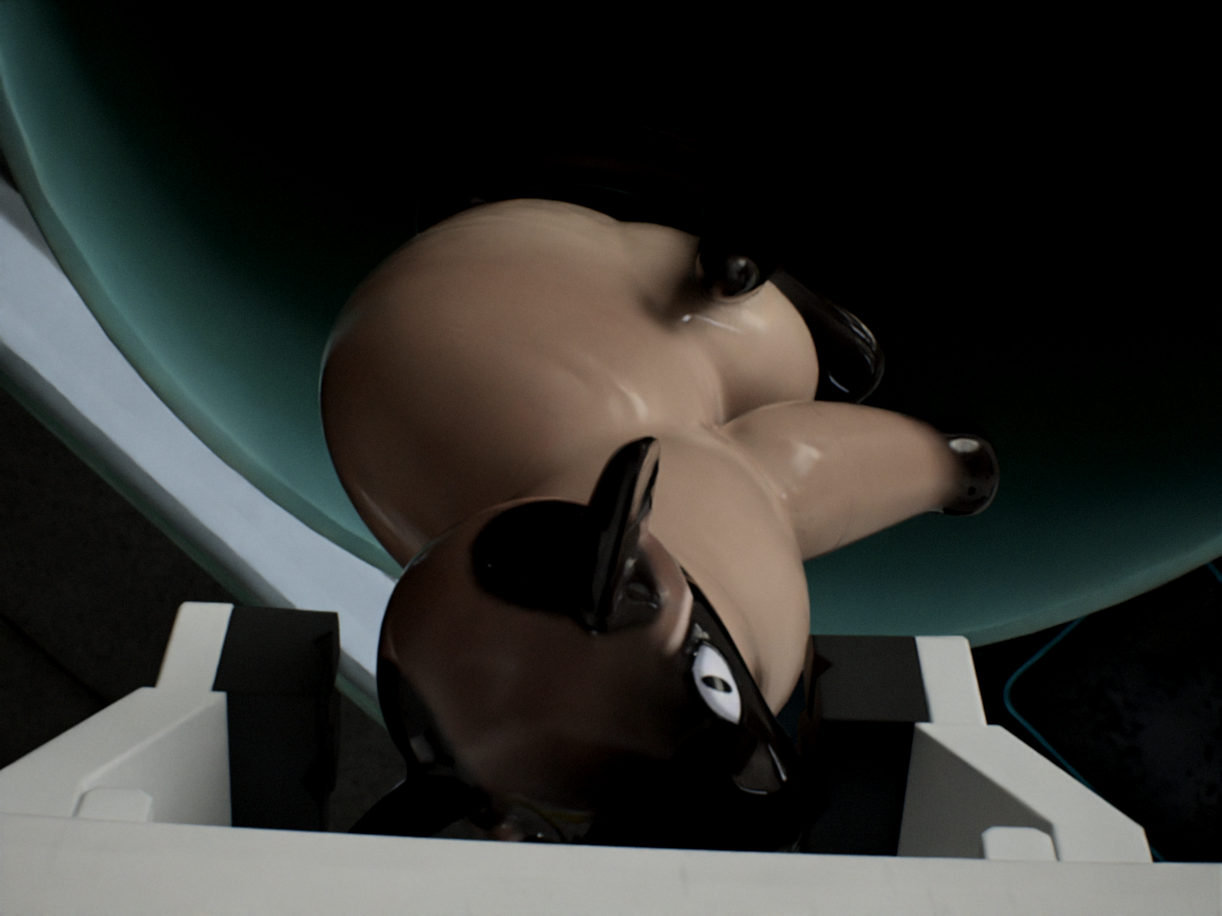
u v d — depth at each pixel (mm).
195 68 500
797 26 602
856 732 217
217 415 394
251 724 217
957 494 291
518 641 208
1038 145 550
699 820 209
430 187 305
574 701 206
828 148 577
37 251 633
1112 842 198
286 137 519
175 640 222
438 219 304
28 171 366
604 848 184
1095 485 467
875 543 464
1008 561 455
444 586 210
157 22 493
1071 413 485
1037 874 182
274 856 180
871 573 456
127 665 1776
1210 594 734
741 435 264
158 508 674
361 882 177
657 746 207
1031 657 731
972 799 210
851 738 217
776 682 240
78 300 642
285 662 220
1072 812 202
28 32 388
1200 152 516
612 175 302
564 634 207
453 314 255
